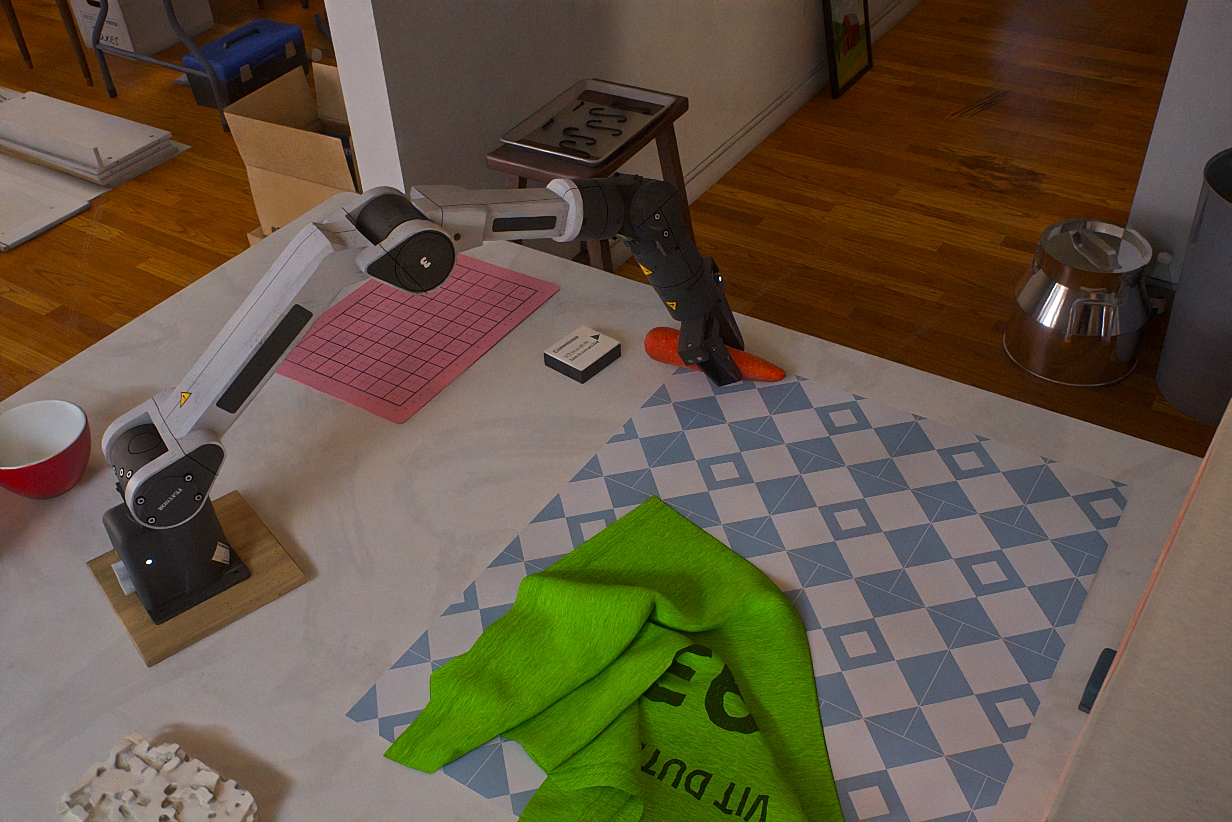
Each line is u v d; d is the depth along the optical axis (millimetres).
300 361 1309
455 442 1191
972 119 3727
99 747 920
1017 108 3775
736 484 1122
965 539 1053
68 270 3244
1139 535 1048
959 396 1213
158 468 925
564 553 1061
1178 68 2518
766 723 906
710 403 1221
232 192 3561
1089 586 1003
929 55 4135
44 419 1180
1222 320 2376
